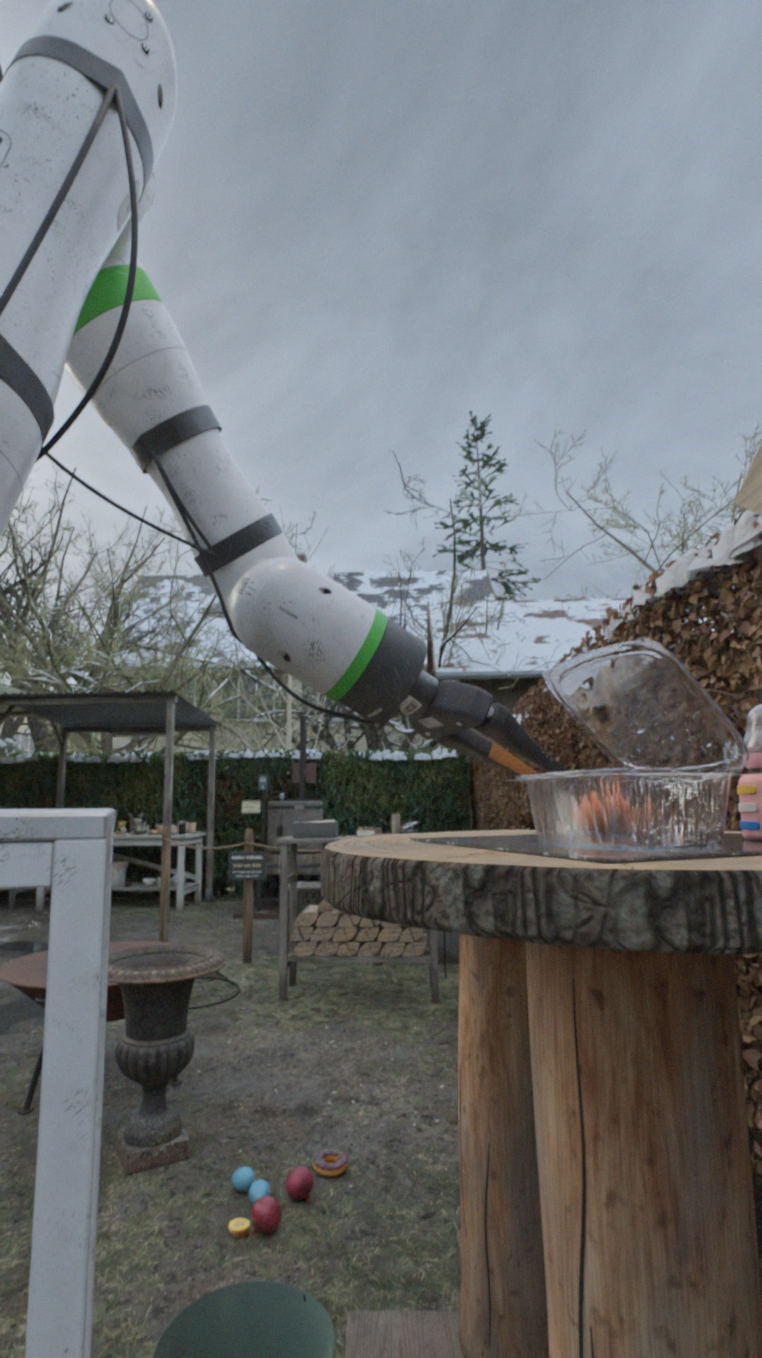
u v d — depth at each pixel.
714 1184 0.567
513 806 4.677
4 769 7.968
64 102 0.451
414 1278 1.504
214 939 5.278
